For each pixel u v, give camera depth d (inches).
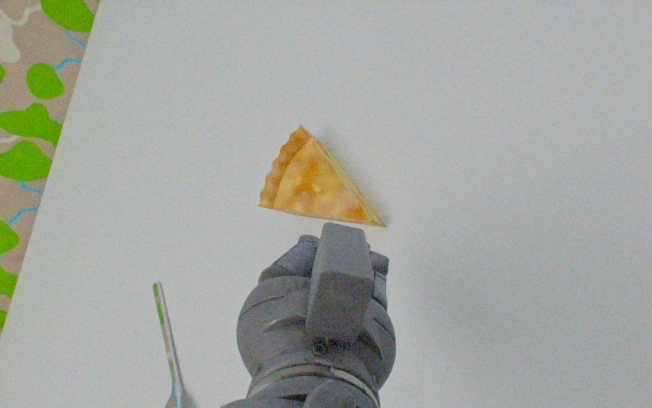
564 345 7.64
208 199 14.88
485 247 8.83
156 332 15.14
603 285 7.47
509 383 8.05
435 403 8.80
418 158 10.20
